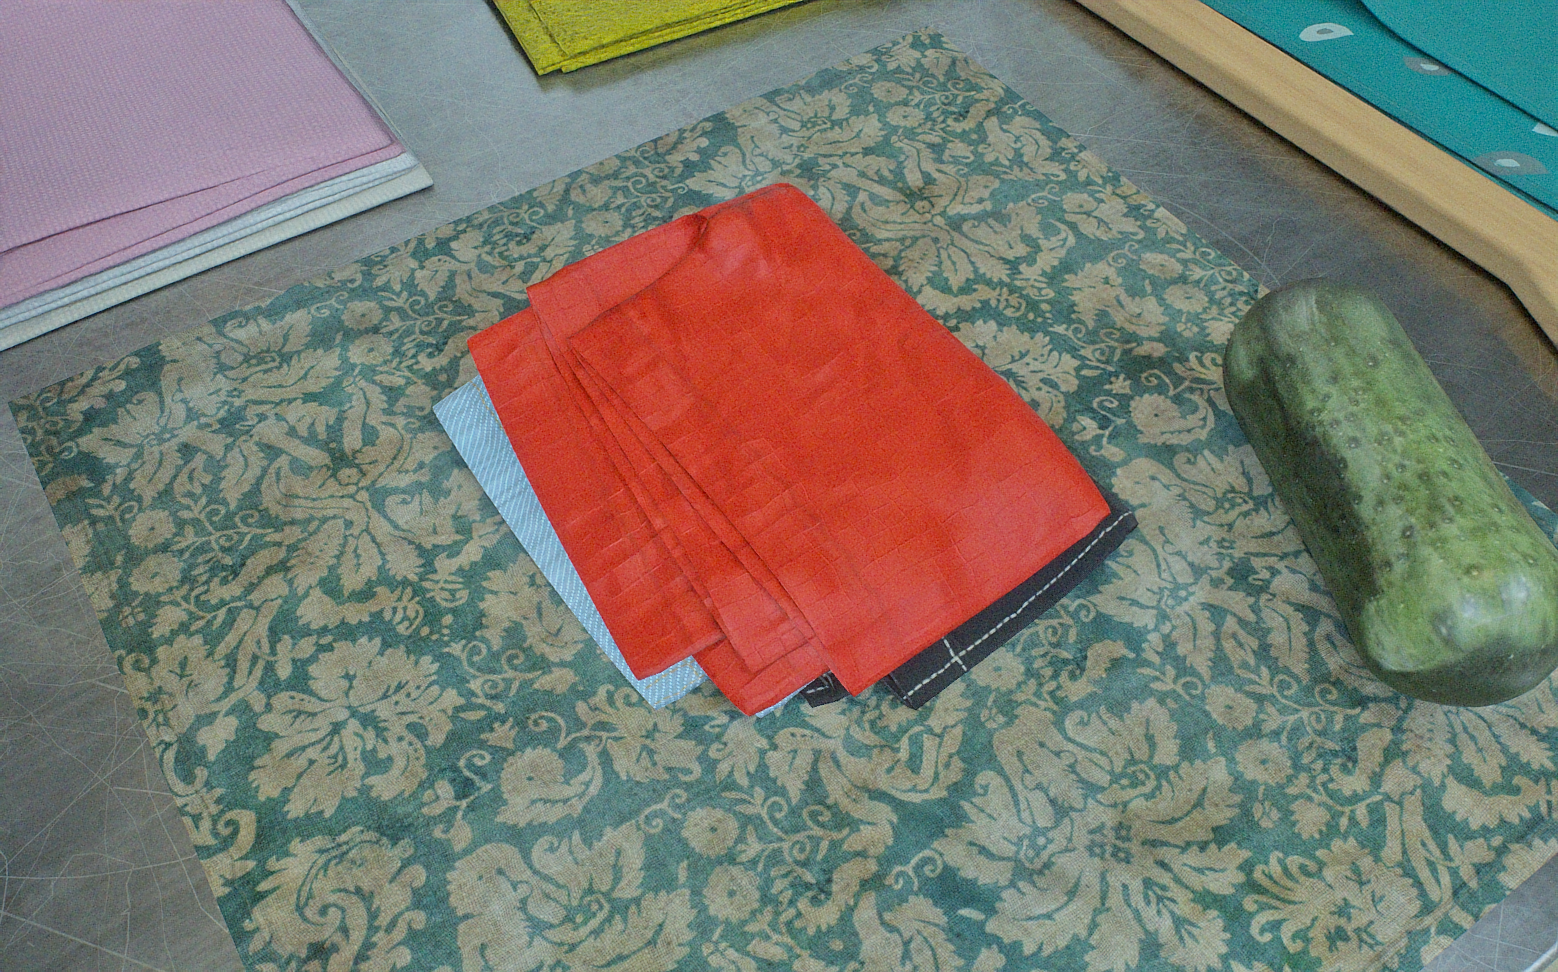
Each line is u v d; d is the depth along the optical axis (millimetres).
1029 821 346
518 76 545
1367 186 498
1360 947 326
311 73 519
